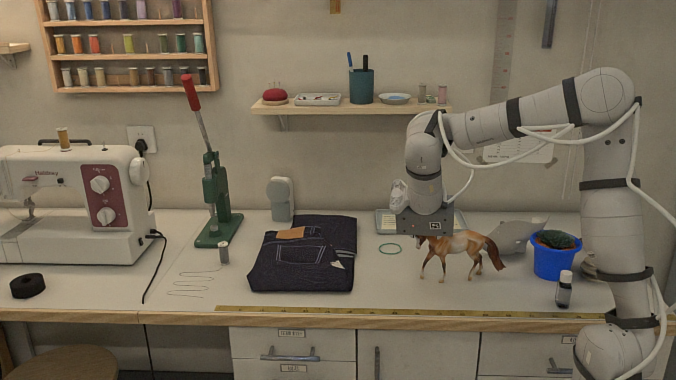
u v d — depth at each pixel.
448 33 1.489
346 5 1.478
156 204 1.747
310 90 1.574
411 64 1.527
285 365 1.238
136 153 1.403
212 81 1.531
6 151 1.368
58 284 1.308
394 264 1.372
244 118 1.618
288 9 1.492
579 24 1.459
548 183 1.636
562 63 1.500
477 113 0.934
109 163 1.315
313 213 1.691
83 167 1.322
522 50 1.494
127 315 1.188
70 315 1.198
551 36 1.436
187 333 1.936
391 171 1.653
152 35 1.542
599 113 0.820
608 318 0.877
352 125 1.606
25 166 1.332
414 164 0.998
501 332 1.169
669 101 1.521
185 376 1.999
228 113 1.616
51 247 1.376
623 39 1.467
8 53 1.488
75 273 1.357
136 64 1.577
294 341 1.213
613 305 1.180
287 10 1.493
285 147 1.645
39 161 1.325
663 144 1.569
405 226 1.164
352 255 1.396
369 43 1.513
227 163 1.677
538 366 1.197
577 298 1.209
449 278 1.301
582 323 1.123
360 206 1.704
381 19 1.486
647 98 1.522
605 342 0.827
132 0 1.509
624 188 0.834
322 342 1.209
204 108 1.614
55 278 1.335
